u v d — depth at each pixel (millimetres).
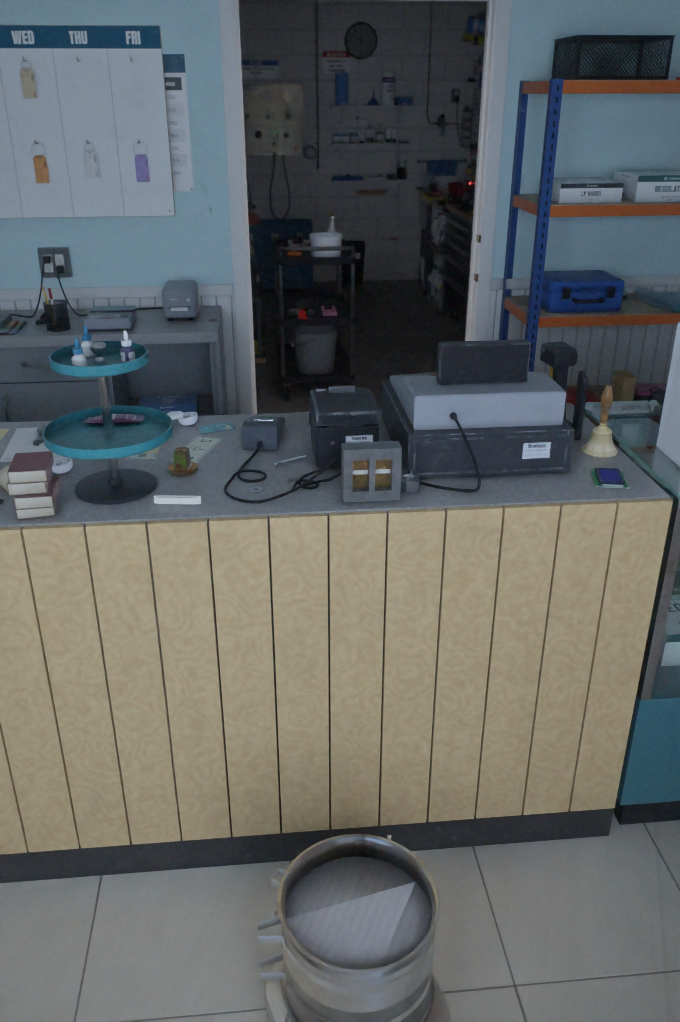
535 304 3265
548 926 1920
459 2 7642
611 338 3775
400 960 1401
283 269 8016
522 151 3392
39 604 1702
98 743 1867
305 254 5036
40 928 1919
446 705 1913
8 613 1704
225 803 1978
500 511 1709
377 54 7762
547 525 1734
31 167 3236
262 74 7738
